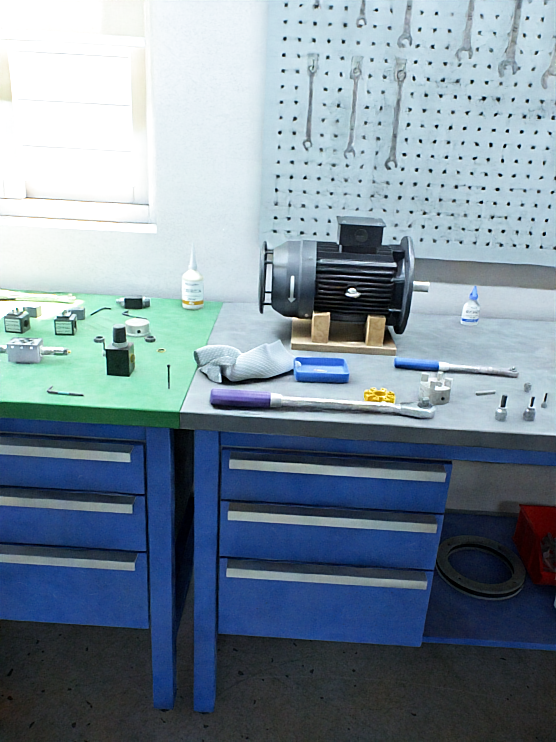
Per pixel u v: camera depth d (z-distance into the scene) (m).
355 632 1.514
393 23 1.666
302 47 1.694
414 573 1.435
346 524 1.363
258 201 1.871
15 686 1.677
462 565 1.936
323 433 1.288
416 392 1.424
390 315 1.635
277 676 1.750
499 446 1.286
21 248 1.945
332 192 1.855
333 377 1.438
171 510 1.408
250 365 1.404
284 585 1.468
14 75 1.913
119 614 1.516
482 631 1.696
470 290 1.950
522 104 1.729
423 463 1.338
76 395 1.318
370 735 1.602
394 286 1.600
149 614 1.524
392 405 1.308
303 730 1.605
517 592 1.834
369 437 1.288
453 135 1.763
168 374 1.357
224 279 1.961
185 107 1.782
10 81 1.895
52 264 1.961
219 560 1.449
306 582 1.463
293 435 1.292
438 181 1.810
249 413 1.287
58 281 1.980
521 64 1.693
